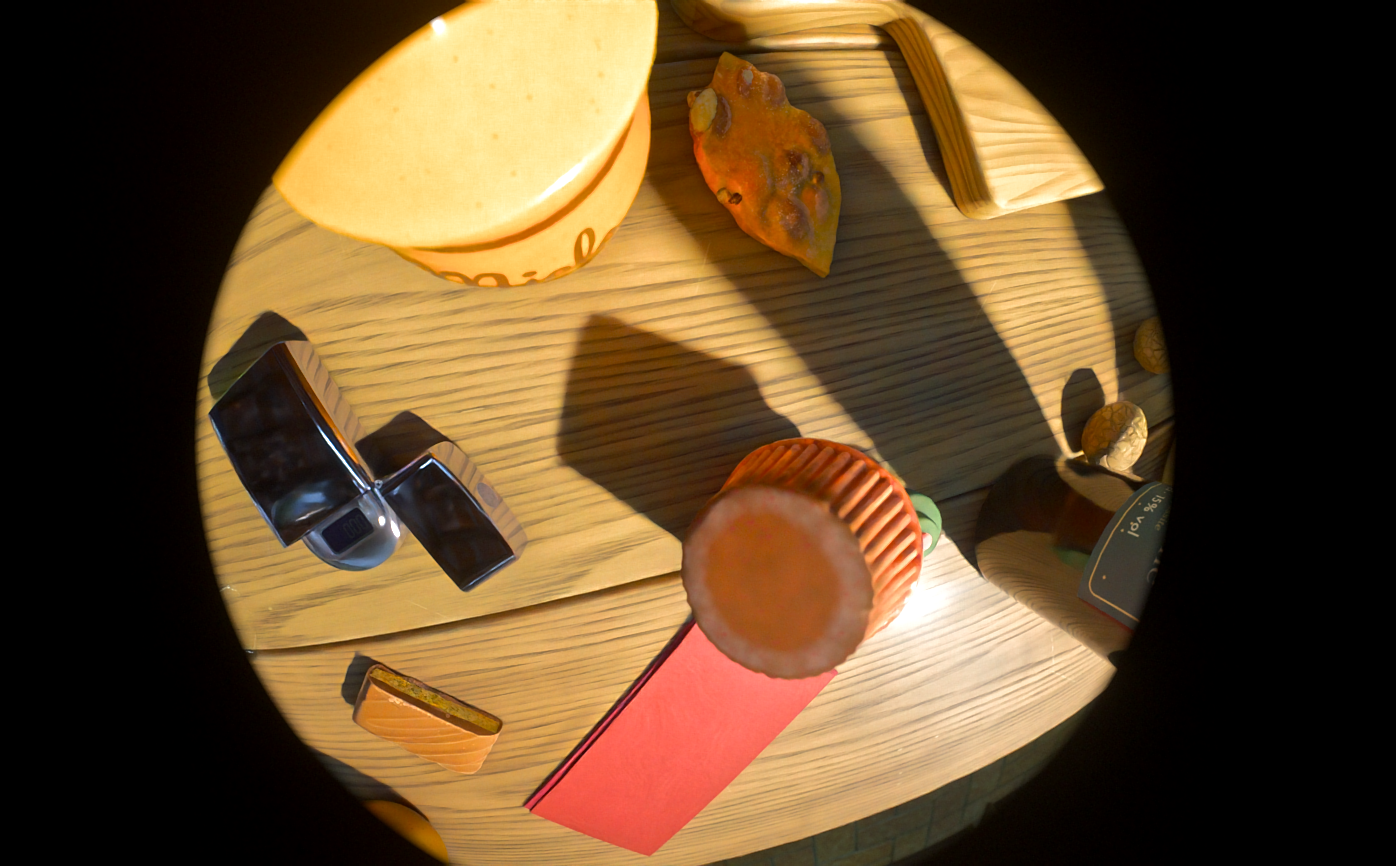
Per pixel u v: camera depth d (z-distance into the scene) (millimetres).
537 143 69
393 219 69
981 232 170
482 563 151
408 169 66
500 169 69
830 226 156
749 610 116
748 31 139
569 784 193
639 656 187
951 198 166
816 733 208
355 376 153
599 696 189
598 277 157
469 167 68
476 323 155
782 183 150
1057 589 145
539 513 170
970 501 193
